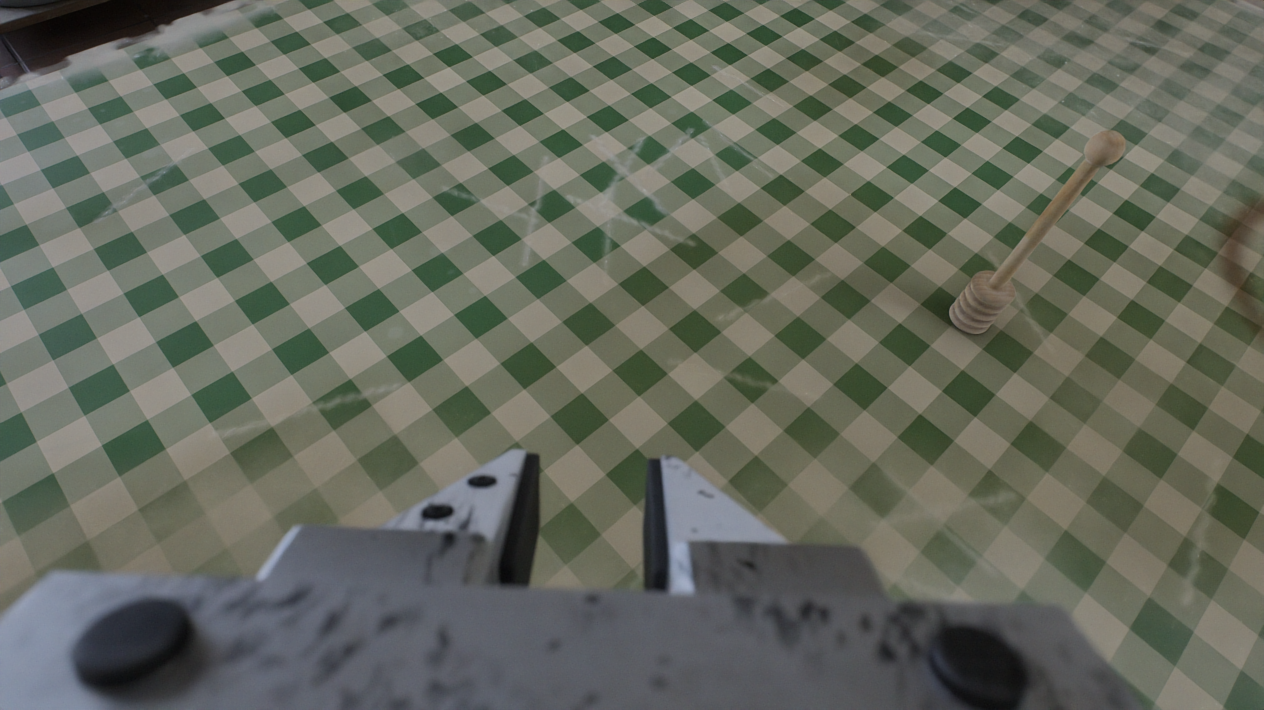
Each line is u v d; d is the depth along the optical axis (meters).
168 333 0.295
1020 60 0.455
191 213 0.334
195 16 0.424
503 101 0.397
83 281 0.308
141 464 0.262
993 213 0.371
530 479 0.093
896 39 0.460
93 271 0.311
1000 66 0.450
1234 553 0.270
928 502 0.274
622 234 0.345
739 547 0.067
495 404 0.286
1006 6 0.493
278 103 0.384
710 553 0.066
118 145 0.357
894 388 0.303
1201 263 0.359
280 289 0.312
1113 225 0.371
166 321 0.299
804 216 0.360
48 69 0.389
